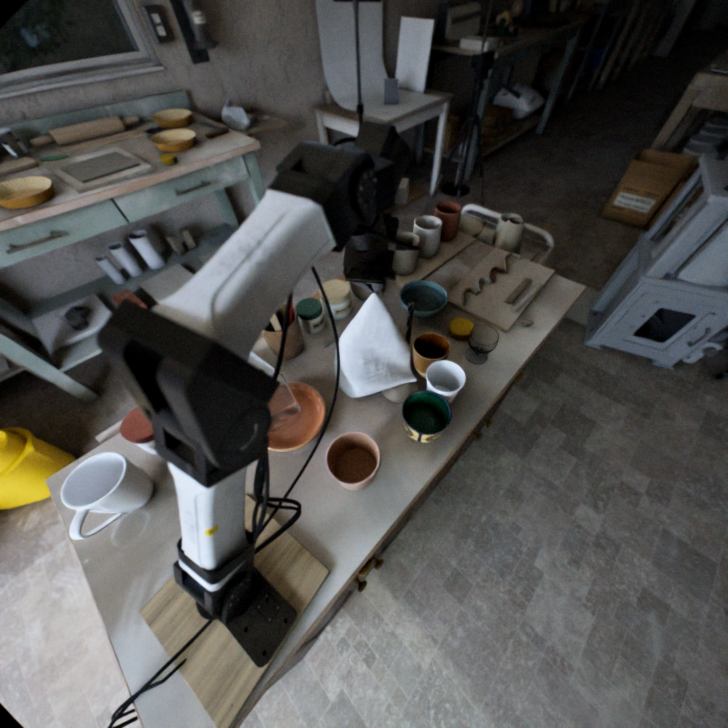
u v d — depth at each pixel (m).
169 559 0.518
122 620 0.475
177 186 1.439
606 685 1.028
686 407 1.607
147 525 0.550
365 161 0.282
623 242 2.477
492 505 1.343
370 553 0.517
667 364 1.748
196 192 1.506
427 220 0.956
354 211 0.298
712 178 1.262
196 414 0.205
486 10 3.112
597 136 3.752
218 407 0.221
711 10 6.692
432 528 1.294
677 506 1.334
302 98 2.267
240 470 0.308
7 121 1.437
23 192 1.240
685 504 1.338
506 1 3.246
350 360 0.668
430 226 0.969
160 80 1.706
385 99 2.301
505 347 0.774
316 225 0.265
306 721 0.990
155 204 1.416
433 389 0.615
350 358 0.666
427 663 1.057
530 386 1.699
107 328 0.214
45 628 1.143
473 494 1.371
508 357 0.755
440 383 0.698
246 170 1.617
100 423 1.618
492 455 1.474
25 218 1.151
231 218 2.242
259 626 0.450
